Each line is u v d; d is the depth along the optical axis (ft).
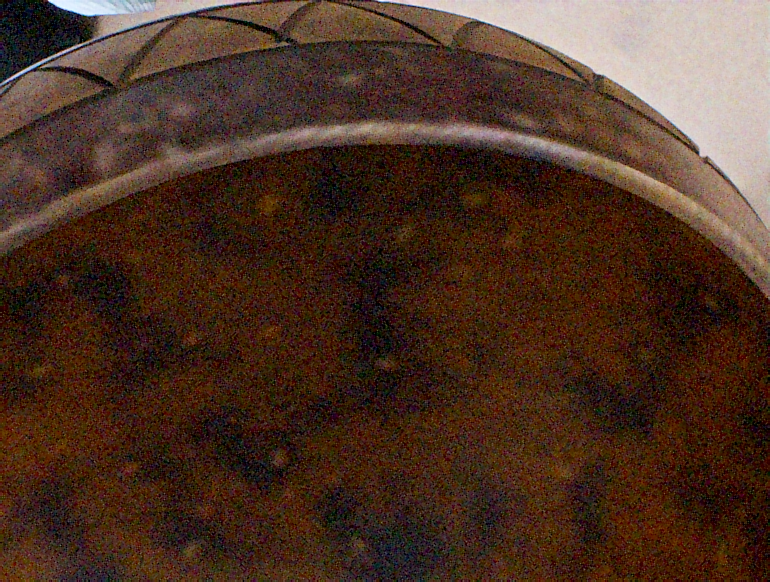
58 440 0.714
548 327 0.720
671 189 0.477
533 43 0.521
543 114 0.470
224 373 0.723
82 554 0.737
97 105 0.459
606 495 0.737
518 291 0.714
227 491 0.757
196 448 0.742
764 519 0.658
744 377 0.651
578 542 0.748
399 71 0.465
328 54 0.467
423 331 0.732
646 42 1.052
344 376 0.739
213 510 0.759
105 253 0.670
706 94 1.045
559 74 0.499
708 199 0.494
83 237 0.660
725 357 0.657
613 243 0.668
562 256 0.691
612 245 0.669
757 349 0.630
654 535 0.720
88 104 0.465
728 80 1.030
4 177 0.449
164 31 0.495
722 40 1.018
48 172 0.443
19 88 0.488
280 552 0.773
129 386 0.714
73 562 0.735
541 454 0.751
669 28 1.037
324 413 0.748
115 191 0.434
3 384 0.685
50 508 0.724
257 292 0.703
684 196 0.480
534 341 0.727
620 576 0.732
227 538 0.766
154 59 0.472
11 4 1.358
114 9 1.181
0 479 0.704
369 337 0.730
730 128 1.047
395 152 0.663
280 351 0.723
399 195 0.683
